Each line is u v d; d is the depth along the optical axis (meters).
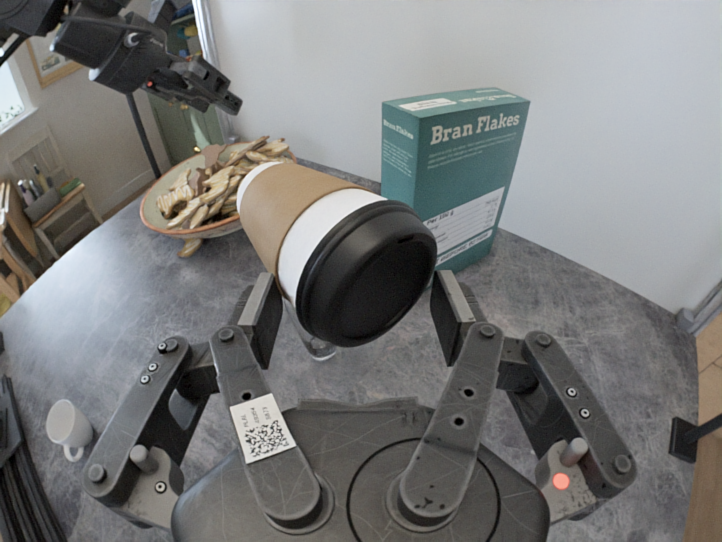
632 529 0.201
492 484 0.054
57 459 0.264
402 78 0.486
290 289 0.118
